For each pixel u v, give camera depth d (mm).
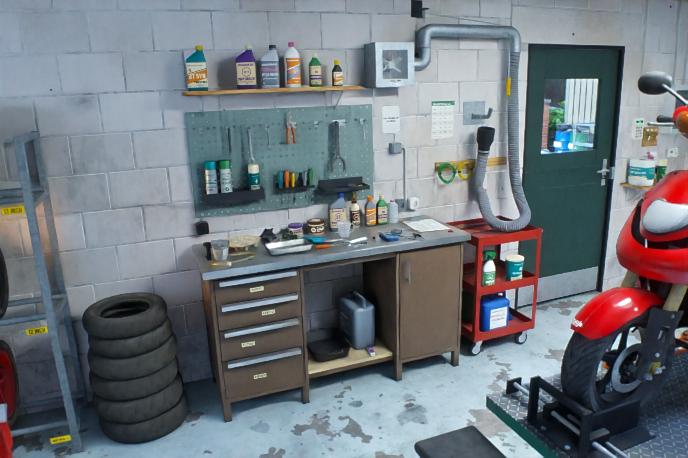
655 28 4010
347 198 3355
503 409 1988
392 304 3130
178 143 2921
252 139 3047
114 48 2692
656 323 1695
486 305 3465
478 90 3548
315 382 3235
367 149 3349
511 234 3319
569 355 1745
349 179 3326
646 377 1717
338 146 3201
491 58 3527
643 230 1784
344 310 3300
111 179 2834
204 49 2860
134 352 2581
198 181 2990
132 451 2628
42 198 2535
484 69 3527
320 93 3152
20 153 2230
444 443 2031
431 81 3408
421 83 3386
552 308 4180
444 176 3609
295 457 2564
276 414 2919
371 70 3122
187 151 2948
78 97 2683
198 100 2902
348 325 3268
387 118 3346
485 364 3374
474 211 3766
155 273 3040
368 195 3401
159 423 2694
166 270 3060
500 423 2769
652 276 1715
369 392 3108
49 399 2845
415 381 3209
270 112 3049
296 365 2929
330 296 3496
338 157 3211
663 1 3979
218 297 2671
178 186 2975
